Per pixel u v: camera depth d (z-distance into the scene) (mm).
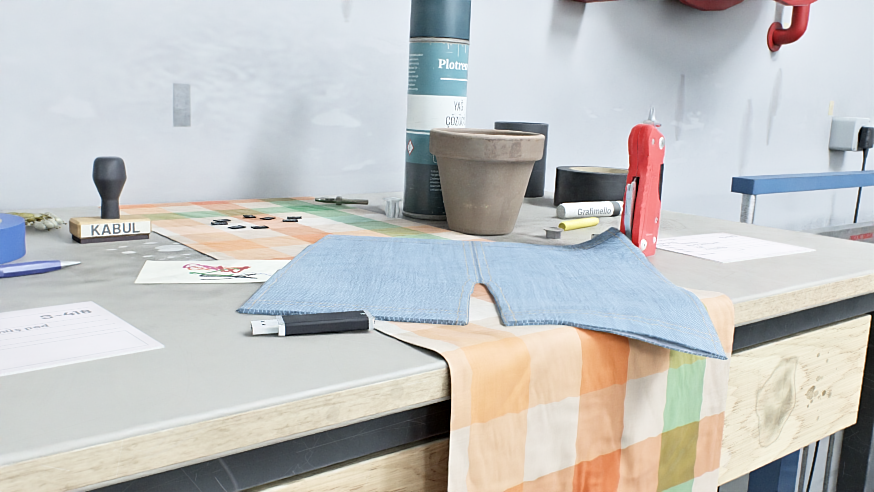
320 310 483
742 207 1319
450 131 839
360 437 414
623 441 510
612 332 476
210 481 365
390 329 460
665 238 819
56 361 383
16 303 482
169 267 591
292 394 360
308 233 756
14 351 394
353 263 618
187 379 371
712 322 518
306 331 443
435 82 850
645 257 663
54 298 497
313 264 608
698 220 969
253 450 376
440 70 848
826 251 792
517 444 448
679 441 551
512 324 473
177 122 917
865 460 828
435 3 837
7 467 288
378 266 611
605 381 489
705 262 708
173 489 355
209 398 349
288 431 359
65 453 300
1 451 291
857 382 785
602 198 992
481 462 432
